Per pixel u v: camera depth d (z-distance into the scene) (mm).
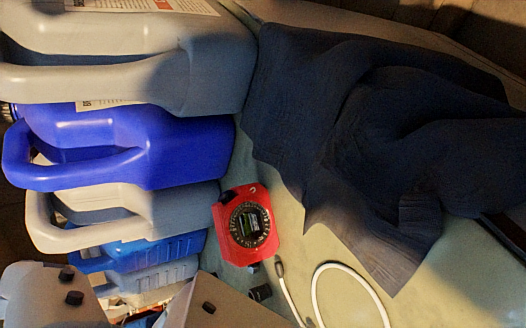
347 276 285
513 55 872
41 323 57
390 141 217
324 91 266
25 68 248
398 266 232
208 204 504
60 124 350
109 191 451
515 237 165
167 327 85
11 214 599
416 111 235
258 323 101
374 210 225
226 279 557
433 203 181
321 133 277
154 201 450
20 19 273
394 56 287
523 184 210
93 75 275
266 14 386
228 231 347
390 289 242
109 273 588
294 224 349
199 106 365
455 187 176
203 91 353
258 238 366
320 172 237
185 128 396
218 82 355
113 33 309
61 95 269
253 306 117
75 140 371
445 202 184
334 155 228
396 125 219
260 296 402
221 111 391
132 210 472
